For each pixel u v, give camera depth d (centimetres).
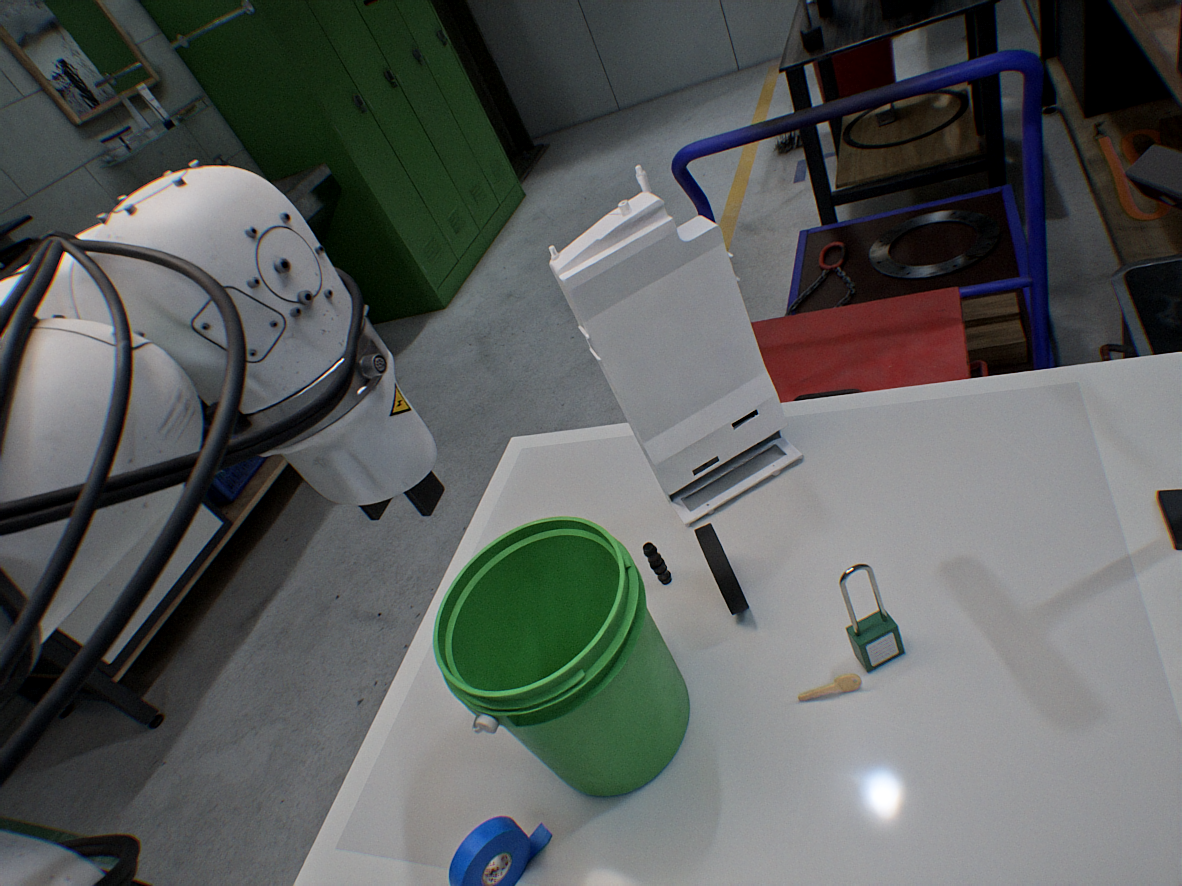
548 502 99.4
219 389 30.1
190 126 310.3
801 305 211.9
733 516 84.7
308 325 30.2
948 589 68.0
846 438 87.0
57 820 206.7
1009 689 59.7
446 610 62.9
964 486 75.7
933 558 71.0
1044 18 262.0
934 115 261.0
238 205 28.2
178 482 22.1
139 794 201.9
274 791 184.5
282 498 291.2
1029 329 169.8
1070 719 56.5
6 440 20.4
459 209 388.4
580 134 501.1
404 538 241.1
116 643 211.5
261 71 304.2
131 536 23.7
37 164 257.2
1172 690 55.5
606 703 57.2
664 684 63.2
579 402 260.4
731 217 321.4
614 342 72.9
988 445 78.3
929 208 223.6
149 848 186.6
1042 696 58.4
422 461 35.6
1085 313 198.3
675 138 422.8
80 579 22.2
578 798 66.9
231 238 27.7
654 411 78.6
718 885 57.3
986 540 70.2
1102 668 58.3
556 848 64.3
